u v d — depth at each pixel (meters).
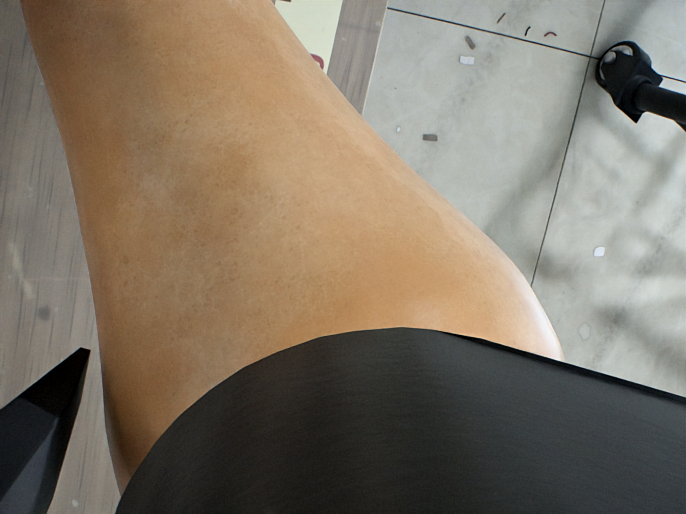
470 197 1.279
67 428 0.158
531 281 1.364
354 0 0.276
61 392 0.153
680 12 1.317
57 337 0.273
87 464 0.289
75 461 0.288
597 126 1.323
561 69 1.271
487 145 1.264
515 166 1.292
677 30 1.325
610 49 1.277
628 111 1.240
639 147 1.364
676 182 1.412
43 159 0.255
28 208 0.258
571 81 1.283
